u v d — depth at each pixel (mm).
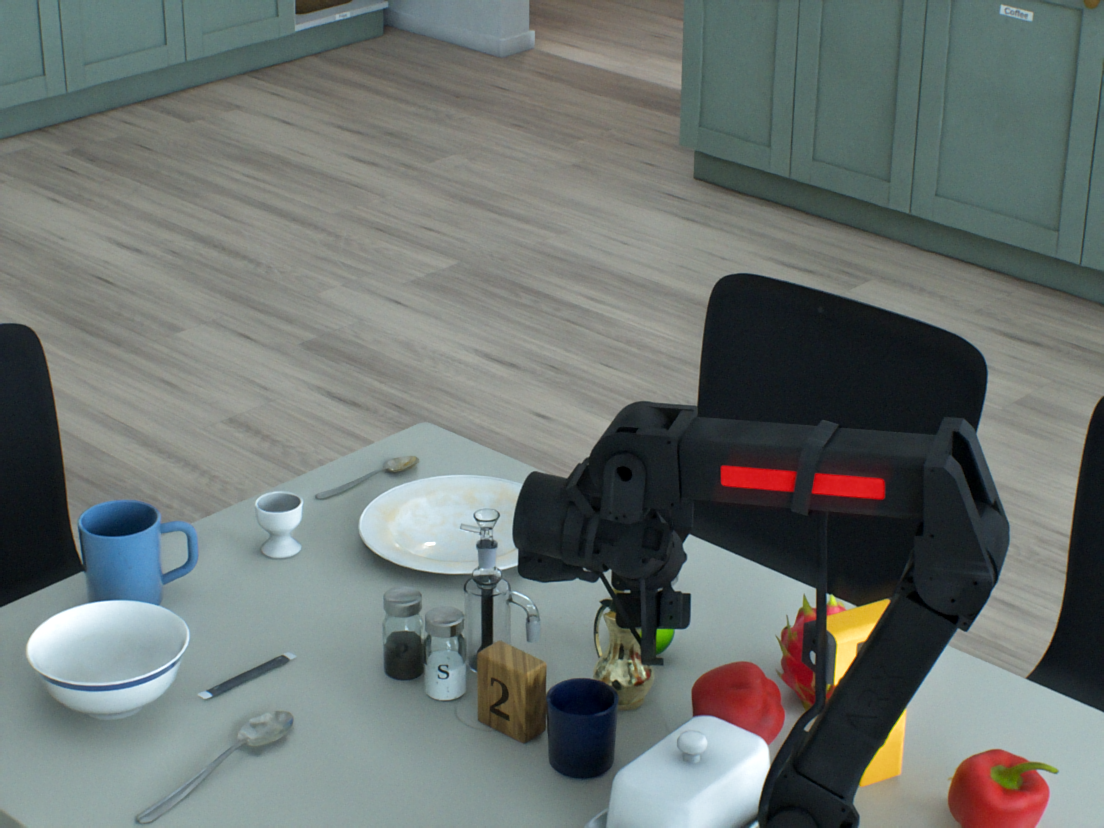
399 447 2589
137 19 6045
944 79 4967
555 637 2211
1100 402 2606
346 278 5041
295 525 2339
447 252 5190
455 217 5398
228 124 6027
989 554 1595
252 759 2017
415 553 2350
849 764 1709
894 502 1605
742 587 2302
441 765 2010
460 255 5173
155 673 2027
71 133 5950
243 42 6331
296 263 5121
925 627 1639
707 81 5459
